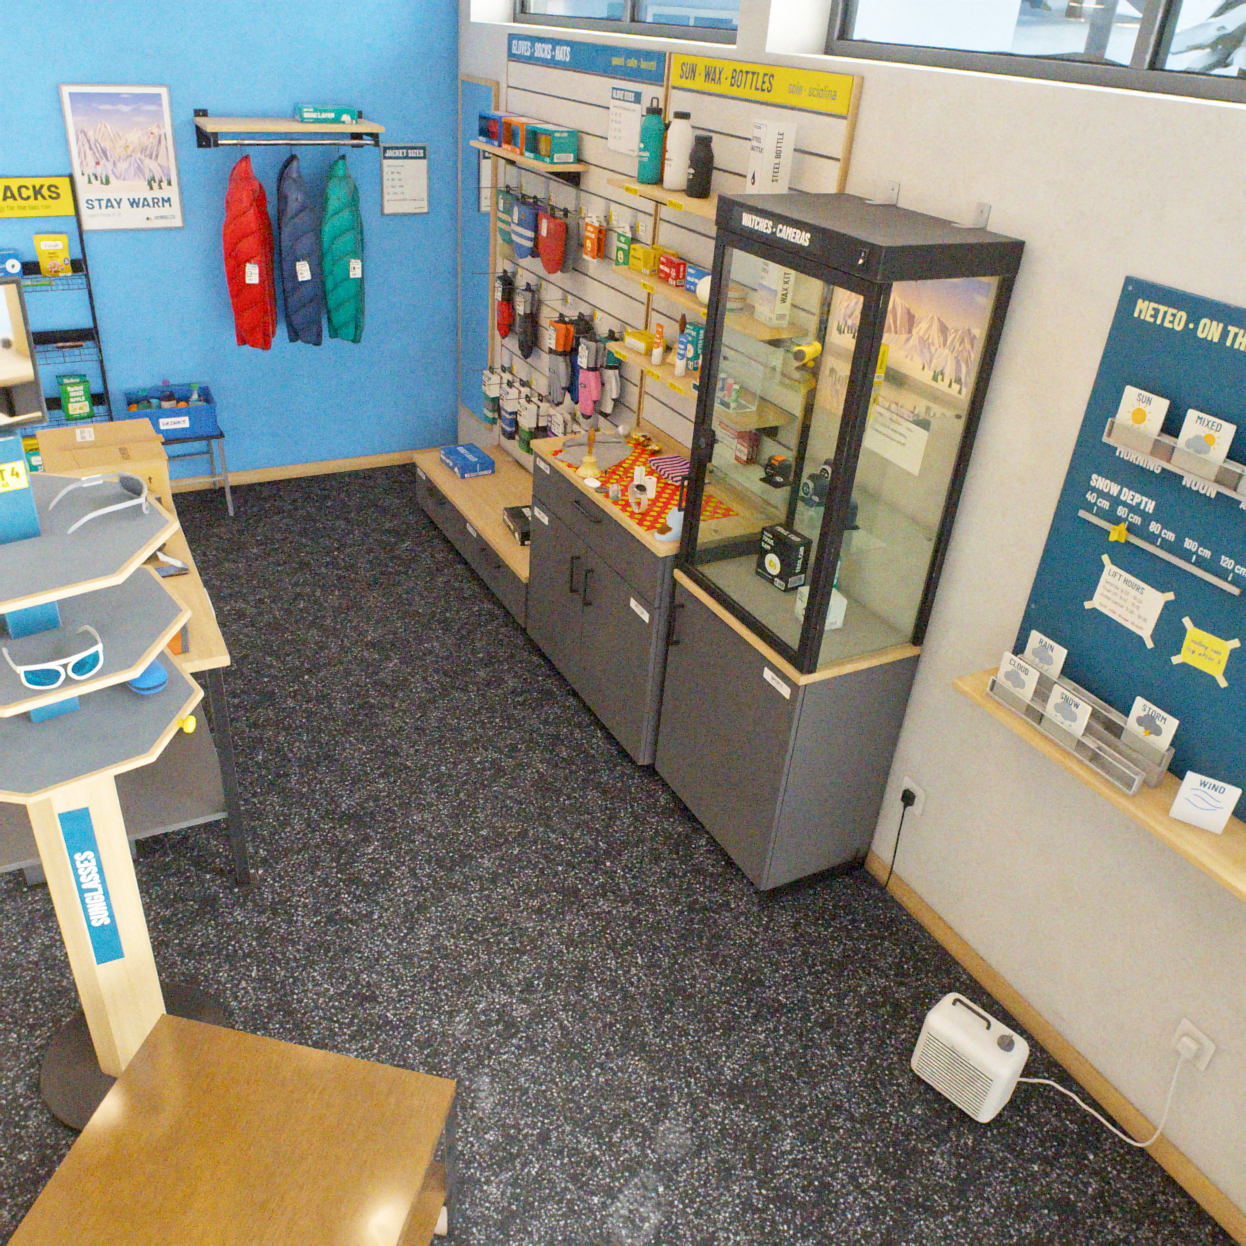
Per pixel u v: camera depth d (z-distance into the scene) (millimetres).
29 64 4079
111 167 4367
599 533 3366
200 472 5174
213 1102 1880
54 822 1969
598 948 2820
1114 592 2205
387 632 4149
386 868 3030
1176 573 2070
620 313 3856
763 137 2722
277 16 4394
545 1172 2261
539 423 4530
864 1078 2514
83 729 1879
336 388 5289
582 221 3988
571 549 3581
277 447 5294
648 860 3126
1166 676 2131
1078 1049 2533
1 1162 2193
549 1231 2149
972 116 2321
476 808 3280
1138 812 2046
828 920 2958
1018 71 2421
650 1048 2554
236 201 4203
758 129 2742
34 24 4025
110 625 1855
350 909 2884
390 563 4652
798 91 2777
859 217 2356
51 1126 2273
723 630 2879
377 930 2826
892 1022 2663
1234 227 1855
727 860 3146
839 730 2763
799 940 2887
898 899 3034
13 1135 2247
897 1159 2334
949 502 2544
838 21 2911
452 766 3452
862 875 3118
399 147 4861
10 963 2645
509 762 3489
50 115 4192
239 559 4598
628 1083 2466
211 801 2834
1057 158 2150
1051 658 2298
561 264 3987
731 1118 2402
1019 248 2238
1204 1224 2233
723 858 3153
